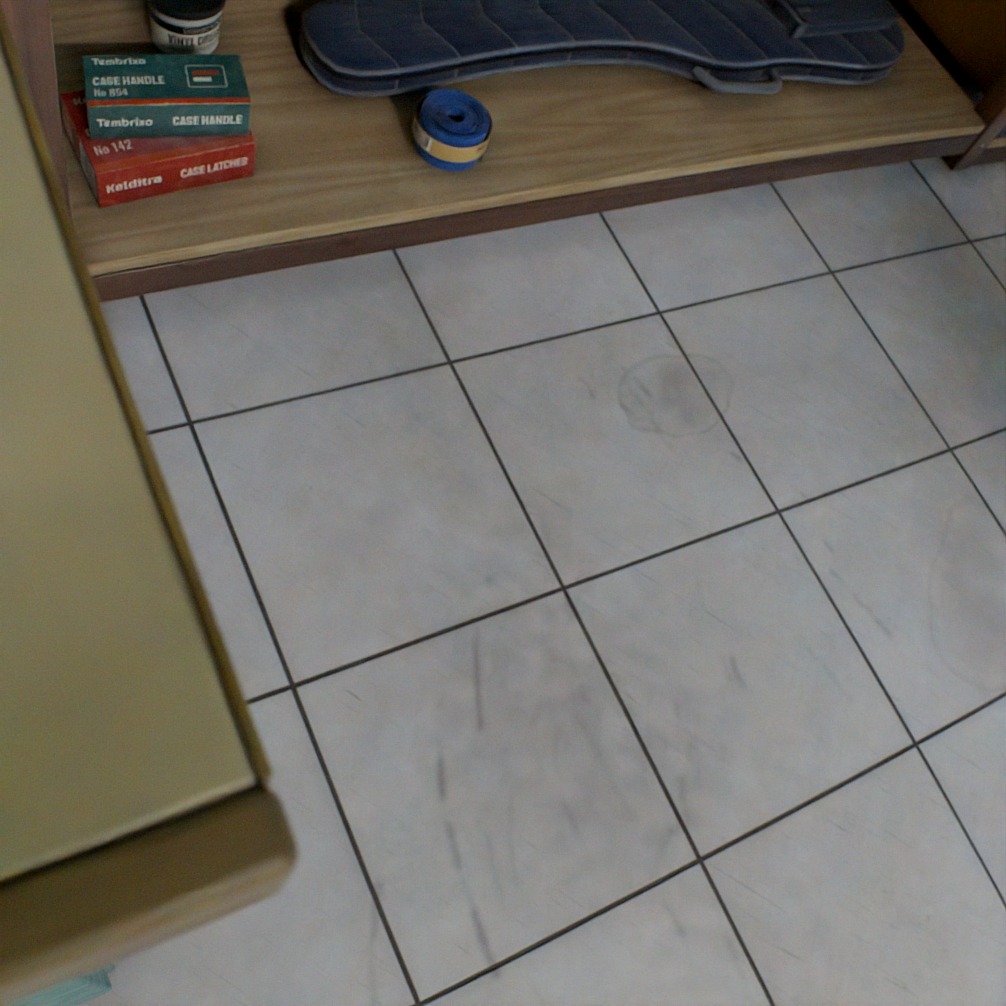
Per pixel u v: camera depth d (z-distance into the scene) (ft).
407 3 3.942
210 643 0.438
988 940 3.318
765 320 4.375
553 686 3.323
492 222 3.947
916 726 3.632
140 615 0.434
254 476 3.381
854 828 3.380
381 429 3.599
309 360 3.651
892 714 3.628
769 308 4.416
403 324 3.840
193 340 3.559
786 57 4.503
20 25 2.324
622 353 4.070
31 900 0.372
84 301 0.502
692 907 3.109
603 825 3.154
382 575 3.340
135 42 3.700
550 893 3.015
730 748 3.393
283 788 2.947
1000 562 4.106
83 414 0.470
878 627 3.788
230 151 3.389
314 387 3.605
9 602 0.422
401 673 3.203
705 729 3.400
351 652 3.191
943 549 4.052
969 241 5.056
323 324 3.740
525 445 3.736
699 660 3.516
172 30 3.592
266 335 3.651
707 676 3.495
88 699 0.413
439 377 3.772
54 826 0.387
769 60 4.458
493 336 3.931
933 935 3.275
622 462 3.820
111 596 0.435
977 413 4.474
